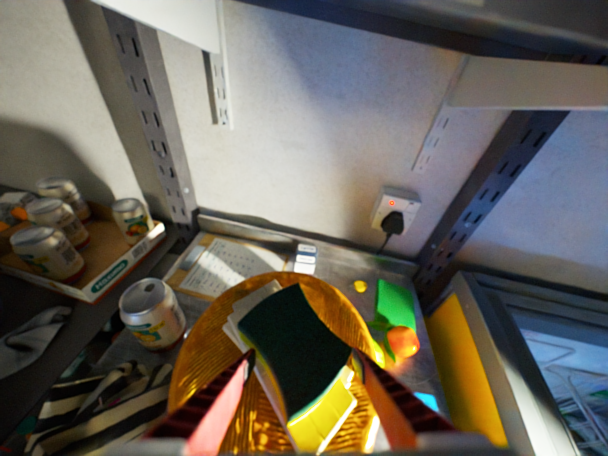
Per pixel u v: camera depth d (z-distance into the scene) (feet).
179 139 1.484
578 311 1.530
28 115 1.605
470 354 1.382
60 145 1.727
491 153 1.254
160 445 0.241
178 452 0.236
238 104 1.364
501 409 1.121
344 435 0.567
